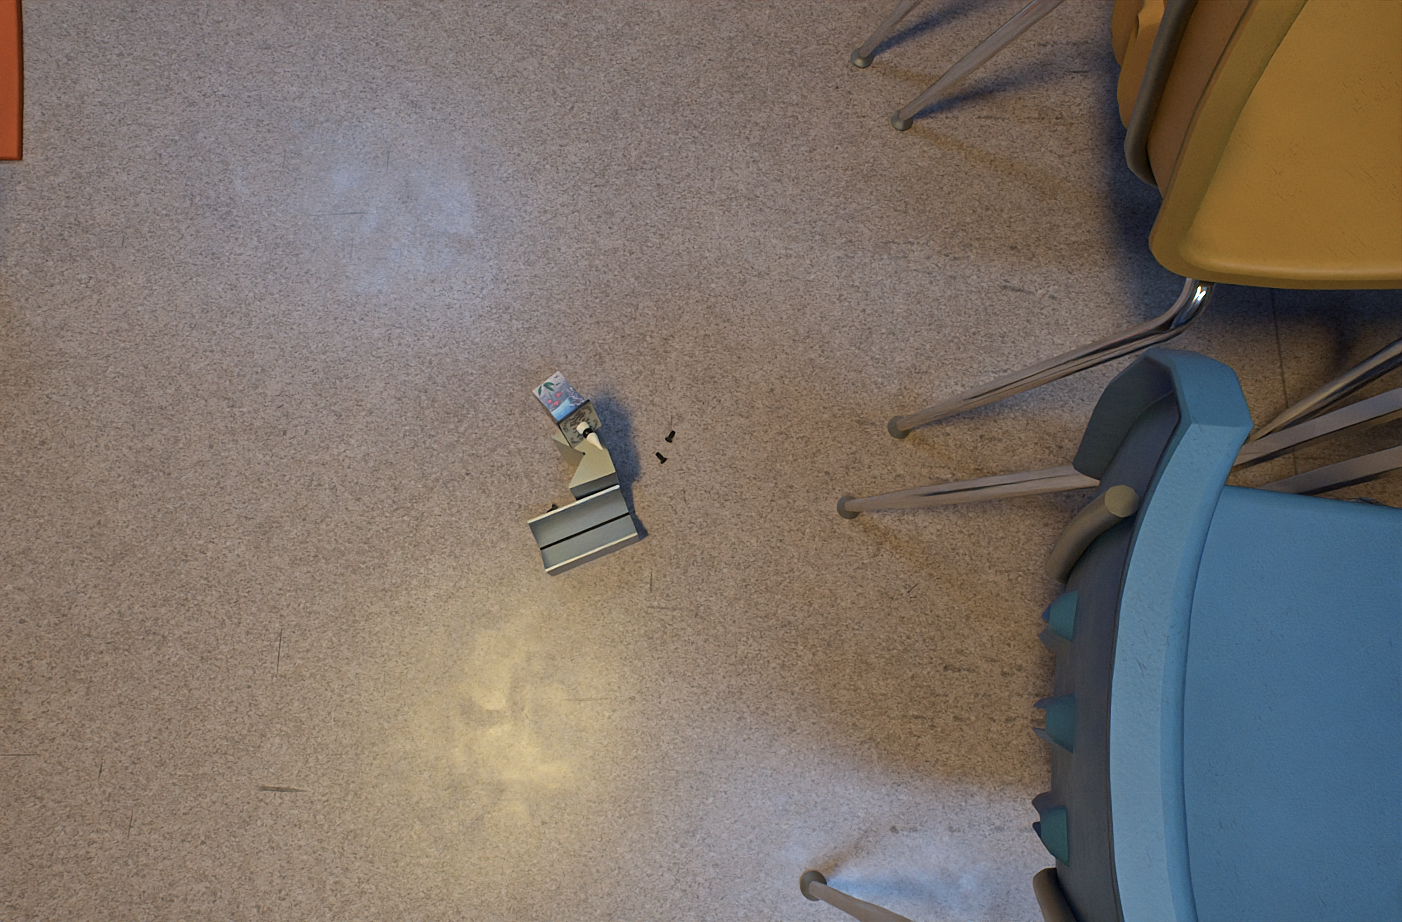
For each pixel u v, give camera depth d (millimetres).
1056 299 1245
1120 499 453
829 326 1234
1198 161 627
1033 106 1312
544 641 1135
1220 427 372
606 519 1138
